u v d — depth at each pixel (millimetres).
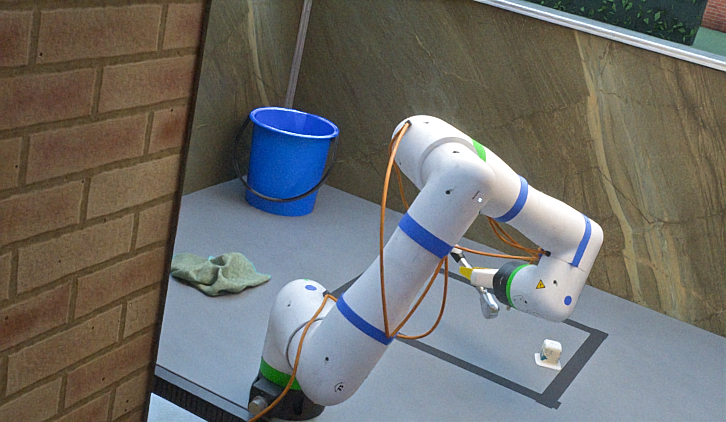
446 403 2031
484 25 2817
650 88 2642
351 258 2649
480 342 2337
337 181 3163
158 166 1361
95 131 1213
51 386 1315
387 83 3001
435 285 2601
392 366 2130
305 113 2974
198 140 2786
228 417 1840
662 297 2757
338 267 2573
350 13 3005
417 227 1601
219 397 1870
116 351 1428
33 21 1057
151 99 1294
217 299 2247
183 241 2512
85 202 1244
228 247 2538
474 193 1584
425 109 2962
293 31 3055
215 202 2819
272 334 1815
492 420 2007
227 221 2704
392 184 3073
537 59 2767
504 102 2842
